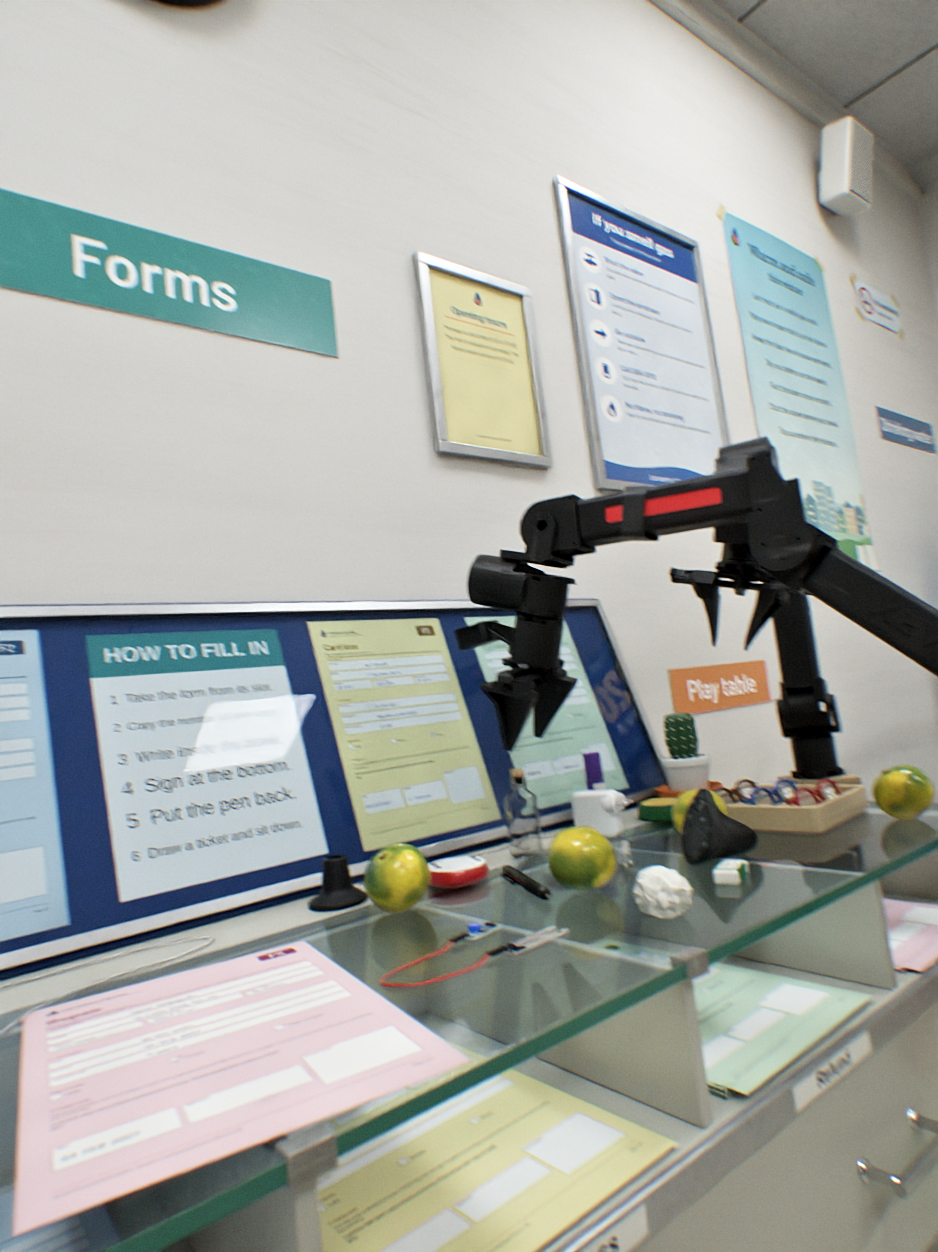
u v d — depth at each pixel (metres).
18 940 0.673
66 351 0.883
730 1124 0.519
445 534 1.181
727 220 1.892
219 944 0.686
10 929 0.672
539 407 1.339
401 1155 0.520
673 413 1.602
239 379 1.011
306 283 1.098
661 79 1.812
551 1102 0.565
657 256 1.663
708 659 1.544
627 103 1.703
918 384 2.498
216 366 0.994
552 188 1.487
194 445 0.959
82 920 0.706
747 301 1.884
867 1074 0.637
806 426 1.966
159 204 0.983
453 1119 0.557
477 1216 0.451
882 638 0.715
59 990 0.609
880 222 2.531
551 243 1.457
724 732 1.537
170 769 0.812
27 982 0.640
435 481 1.187
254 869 0.811
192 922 0.756
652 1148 0.496
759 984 0.727
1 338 0.844
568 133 1.549
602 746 1.190
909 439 2.368
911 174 2.793
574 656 1.252
